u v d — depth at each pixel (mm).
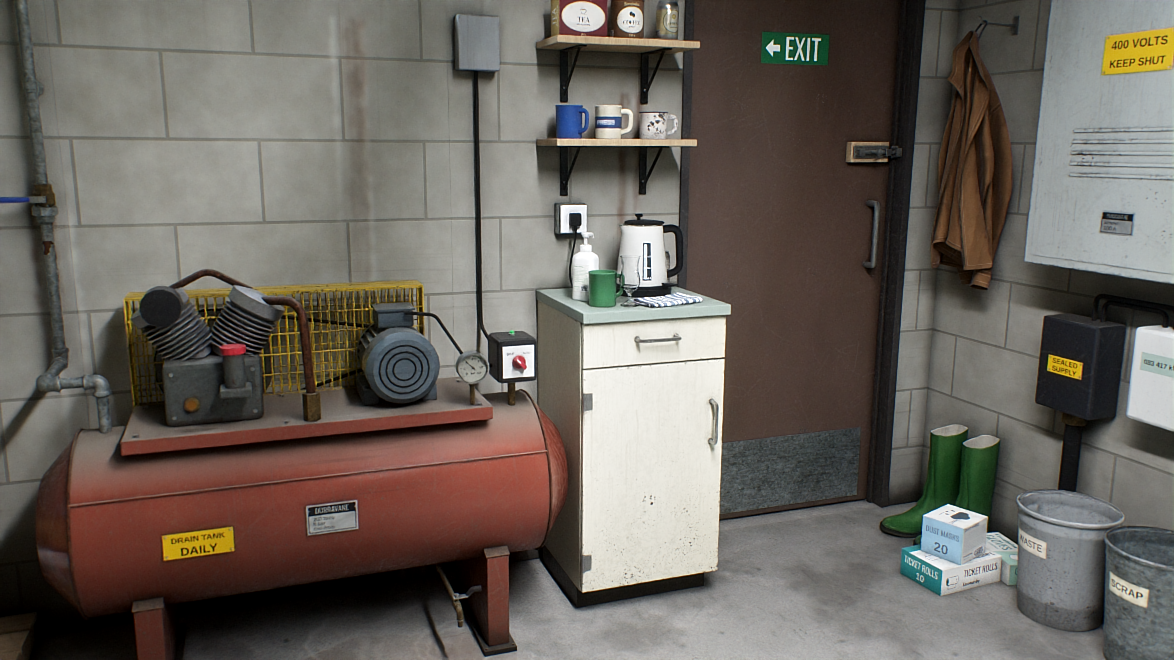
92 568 2100
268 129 2541
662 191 2975
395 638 2572
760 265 3232
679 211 3006
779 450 3400
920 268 3379
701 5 2981
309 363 2256
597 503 2623
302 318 2241
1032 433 3039
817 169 3239
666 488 2692
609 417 2586
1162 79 2366
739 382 3290
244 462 2235
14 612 2549
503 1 2694
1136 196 2450
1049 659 2496
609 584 2685
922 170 3303
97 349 2497
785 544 3186
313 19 2529
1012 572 2900
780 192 3206
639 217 2769
